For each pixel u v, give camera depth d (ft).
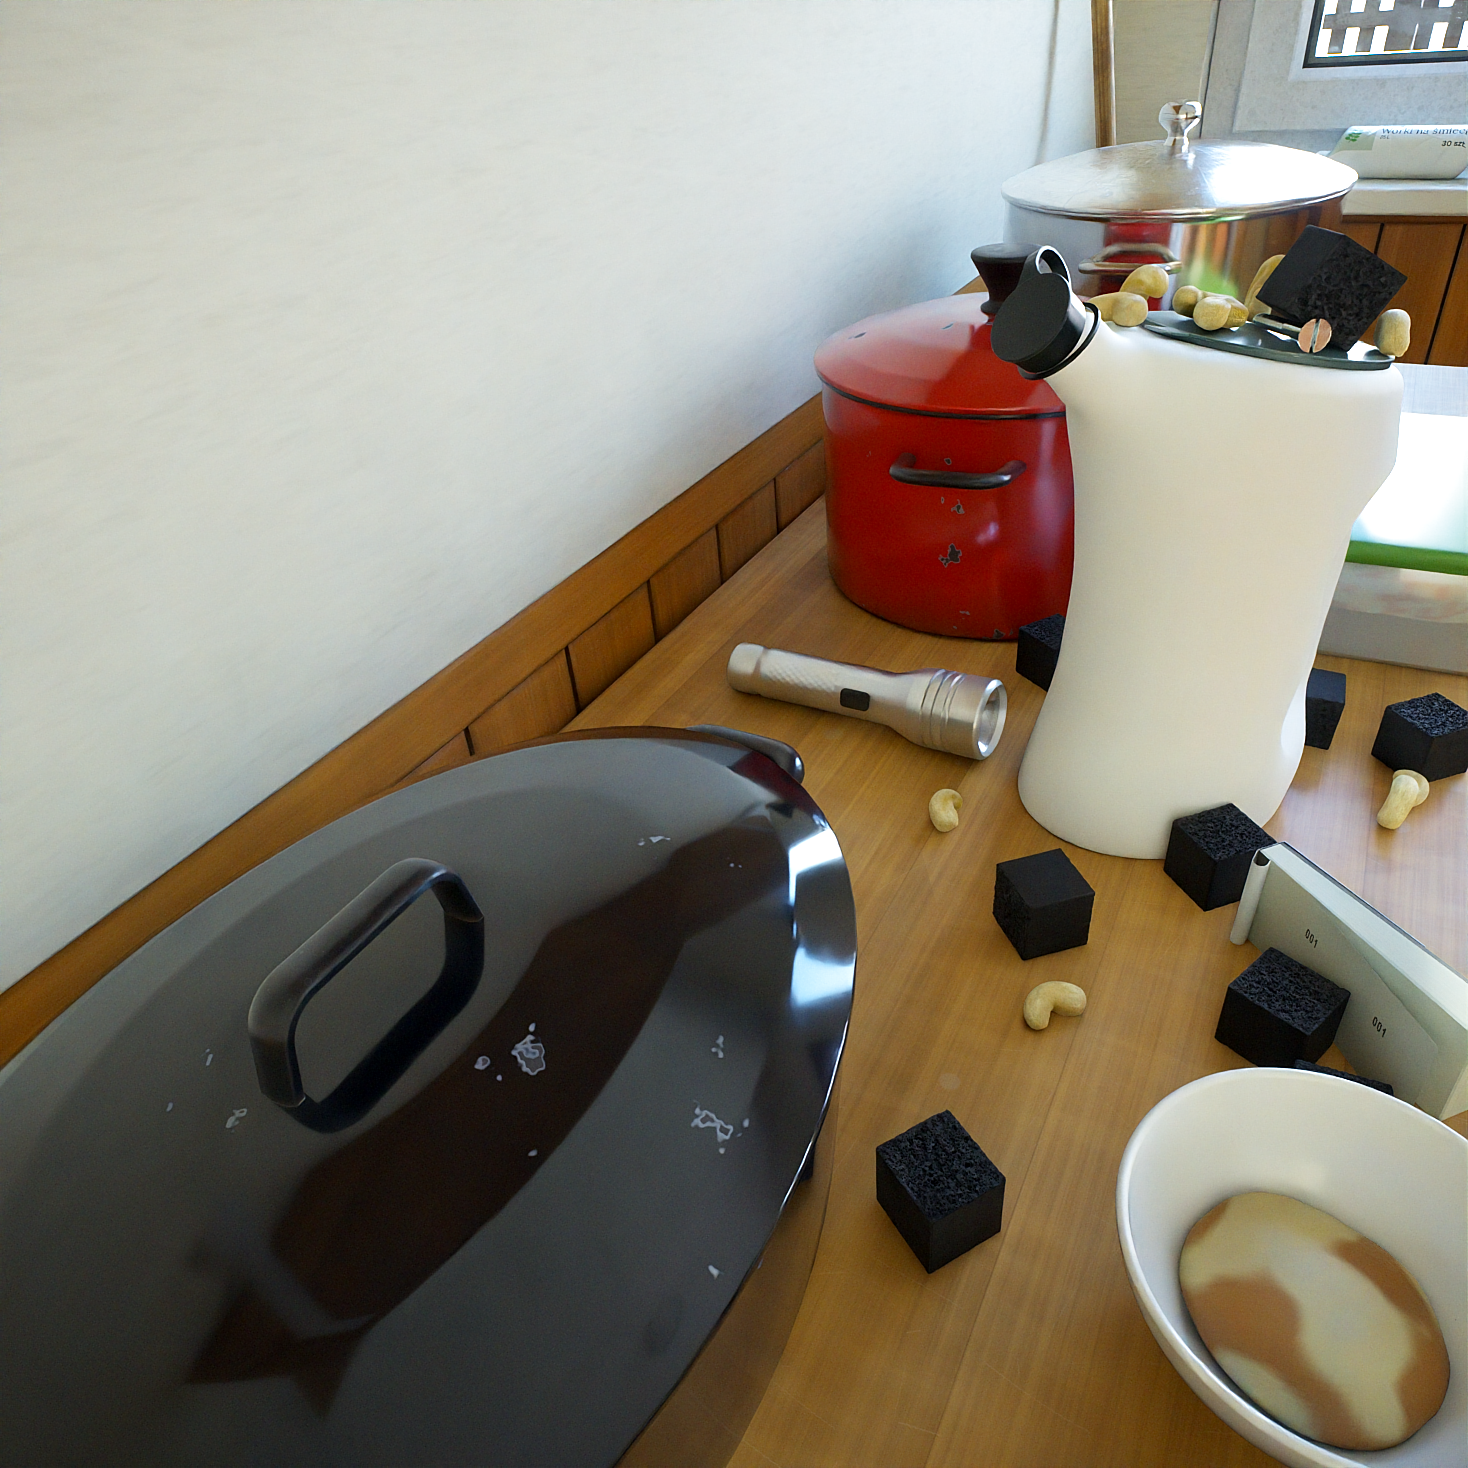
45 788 1.245
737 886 1.124
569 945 1.022
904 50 2.847
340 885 1.127
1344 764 1.829
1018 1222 1.209
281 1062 0.865
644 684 2.213
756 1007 1.002
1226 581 1.425
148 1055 0.960
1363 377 1.300
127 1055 0.967
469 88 1.574
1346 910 1.352
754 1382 0.992
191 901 1.459
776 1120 0.927
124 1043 0.983
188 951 1.090
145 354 1.238
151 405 1.257
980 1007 1.462
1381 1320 1.004
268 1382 0.732
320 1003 0.974
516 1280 0.790
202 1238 0.805
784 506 2.811
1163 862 1.666
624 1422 0.751
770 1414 1.066
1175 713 1.555
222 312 1.310
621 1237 0.824
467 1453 0.717
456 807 1.240
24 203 1.094
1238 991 1.325
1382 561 1.926
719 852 1.165
